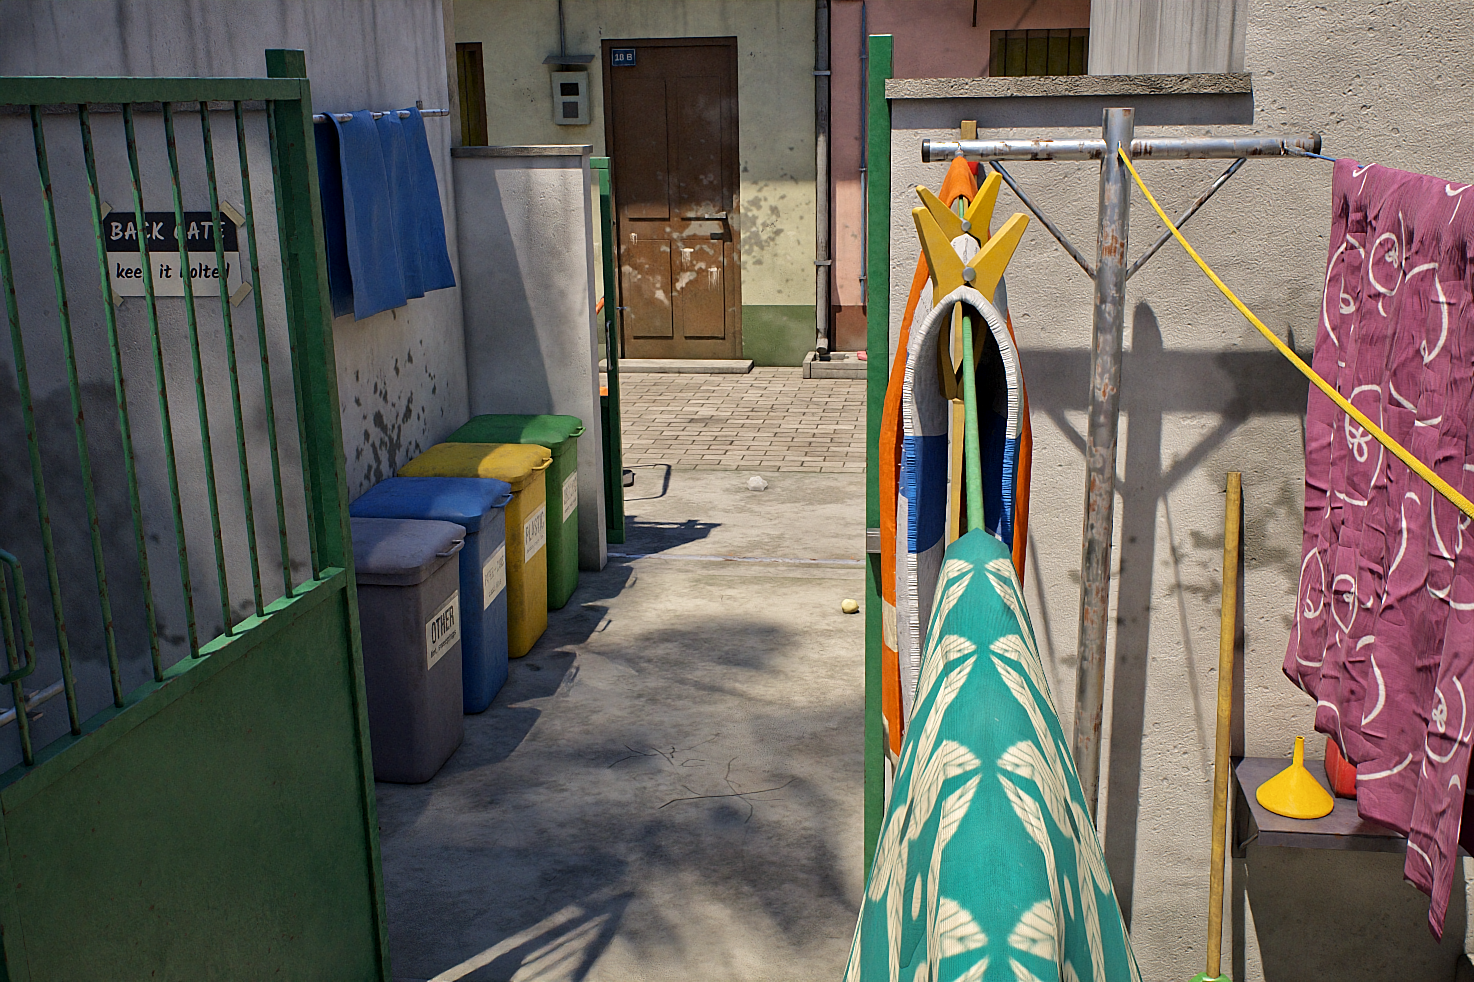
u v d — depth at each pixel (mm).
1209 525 2495
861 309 9726
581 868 3550
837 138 9454
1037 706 267
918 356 719
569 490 5338
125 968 2117
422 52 5065
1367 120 2289
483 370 5592
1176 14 3009
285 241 2452
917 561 743
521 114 9703
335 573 2650
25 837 1900
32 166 2624
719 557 5877
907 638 881
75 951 2007
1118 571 2539
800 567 5752
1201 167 2343
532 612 4932
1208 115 2320
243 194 2340
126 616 2845
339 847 2731
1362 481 1677
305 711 2586
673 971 3128
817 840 3662
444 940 3258
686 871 3528
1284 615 2518
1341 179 1806
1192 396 2441
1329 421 1864
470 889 3465
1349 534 1705
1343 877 2631
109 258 2648
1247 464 2458
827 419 8312
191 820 2261
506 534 4738
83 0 3093
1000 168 2272
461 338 5532
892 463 1522
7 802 1847
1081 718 2479
